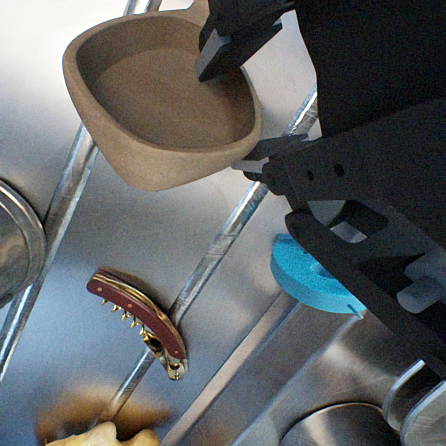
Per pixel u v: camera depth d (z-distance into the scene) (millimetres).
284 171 72
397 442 158
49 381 211
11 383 207
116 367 213
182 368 200
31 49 122
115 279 175
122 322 195
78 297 181
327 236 71
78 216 158
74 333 194
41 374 207
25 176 145
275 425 182
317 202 79
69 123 137
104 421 235
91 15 120
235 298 198
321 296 114
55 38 122
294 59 137
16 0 115
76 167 144
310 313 179
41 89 129
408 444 124
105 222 161
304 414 180
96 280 165
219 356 222
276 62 136
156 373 221
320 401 176
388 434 161
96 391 222
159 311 187
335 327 156
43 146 140
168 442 268
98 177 150
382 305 59
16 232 139
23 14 117
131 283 182
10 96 129
